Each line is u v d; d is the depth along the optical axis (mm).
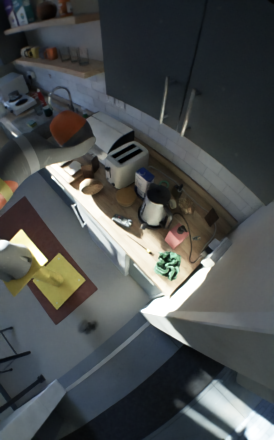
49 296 1805
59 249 1947
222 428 1367
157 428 1423
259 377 217
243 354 222
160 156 1076
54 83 1222
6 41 744
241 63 204
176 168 1045
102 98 1019
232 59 210
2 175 403
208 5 125
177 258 894
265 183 393
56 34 671
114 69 458
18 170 435
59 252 1938
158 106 486
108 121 1018
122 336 1705
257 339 160
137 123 1001
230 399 1463
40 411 1043
